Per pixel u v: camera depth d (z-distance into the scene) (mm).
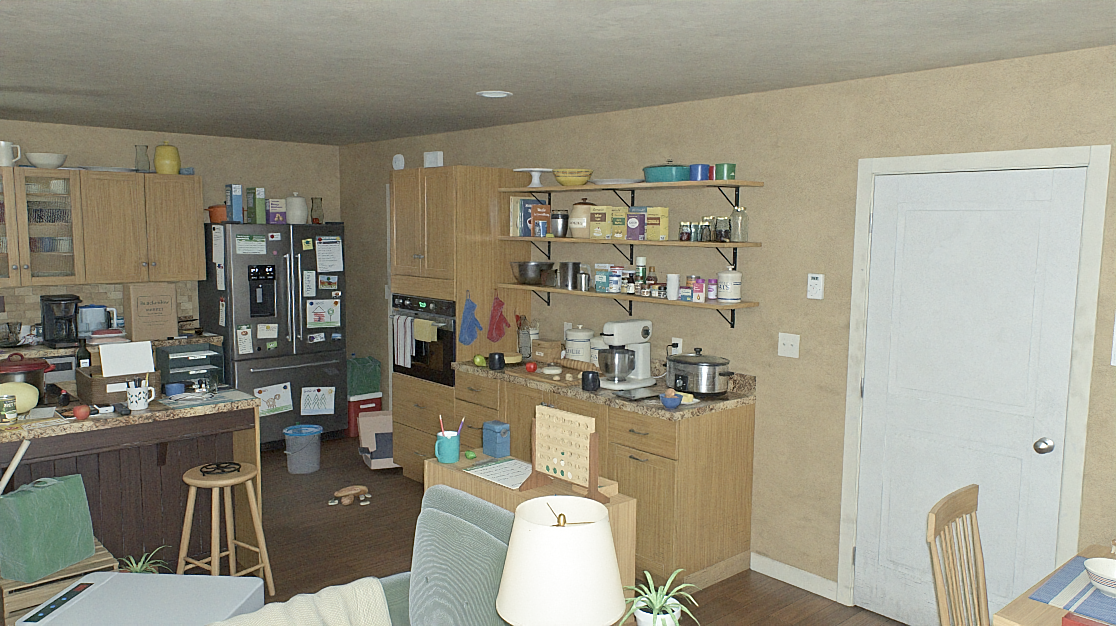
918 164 3591
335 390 6780
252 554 4271
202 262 6405
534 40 3033
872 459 3857
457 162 6116
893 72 3613
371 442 6406
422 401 5536
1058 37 2939
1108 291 3119
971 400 3522
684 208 4571
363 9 2621
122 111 5239
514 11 2621
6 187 5543
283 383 6481
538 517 2037
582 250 5195
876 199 3757
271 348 6389
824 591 4076
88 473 3929
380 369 7093
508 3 2526
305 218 6685
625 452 4165
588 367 4773
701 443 4039
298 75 3833
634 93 4242
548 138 5359
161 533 4171
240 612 3025
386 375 7090
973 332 3491
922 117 3580
